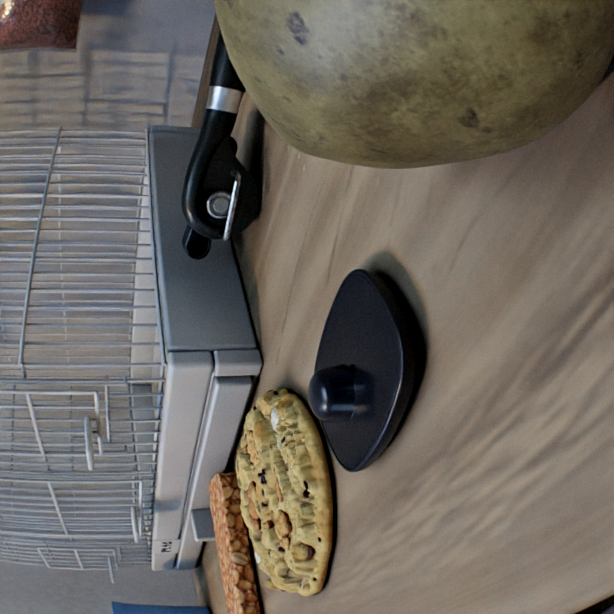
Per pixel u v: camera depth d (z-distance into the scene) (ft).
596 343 0.298
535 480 0.341
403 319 0.483
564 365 0.324
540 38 0.183
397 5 0.185
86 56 1.517
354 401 0.550
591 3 0.168
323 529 0.643
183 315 0.971
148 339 2.013
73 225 2.017
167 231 1.125
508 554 0.357
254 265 1.003
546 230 0.341
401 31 0.193
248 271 1.042
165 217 1.157
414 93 0.217
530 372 0.354
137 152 1.853
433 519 0.456
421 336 0.487
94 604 3.298
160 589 3.567
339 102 0.232
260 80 0.253
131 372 2.133
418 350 0.491
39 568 3.334
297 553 0.664
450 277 0.446
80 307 0.940
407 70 0.207
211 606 1.527
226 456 1.124
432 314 0.471
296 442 0.697
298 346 0.784
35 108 1.596
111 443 1.047
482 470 0.398
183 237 1.045
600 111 0.286
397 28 0.193
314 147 0.294
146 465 1.935
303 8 0.202
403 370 0.464
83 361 2.663
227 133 0.911
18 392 0.825
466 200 0.424
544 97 0.212
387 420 0.486
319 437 0.683
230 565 1.004
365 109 0.232
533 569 0.328
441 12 0.182
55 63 1.498
